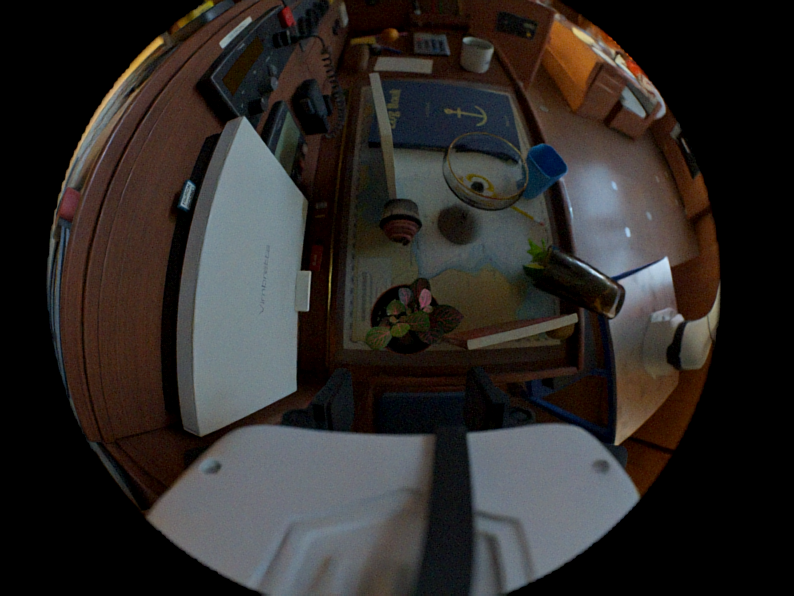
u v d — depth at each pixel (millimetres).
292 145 310
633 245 1154
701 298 357
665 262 411
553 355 367
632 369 382
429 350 388
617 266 1146
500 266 401
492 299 393
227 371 158
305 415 87
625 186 1228
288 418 84
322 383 367
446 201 428
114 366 87
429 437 52
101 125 103
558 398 1063
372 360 393
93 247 72
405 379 358
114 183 81
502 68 494
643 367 377
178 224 149
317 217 440
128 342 103
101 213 76
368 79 507
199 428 117
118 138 71
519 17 407
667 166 1219
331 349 401
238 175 167
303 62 324
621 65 657
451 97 450
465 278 403
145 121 90
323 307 414
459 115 439
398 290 334
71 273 54
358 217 436
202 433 118
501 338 208
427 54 515
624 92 905
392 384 357
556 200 405
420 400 695
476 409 98
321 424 87
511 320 384
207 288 142
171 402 126
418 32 552
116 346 92
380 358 392
